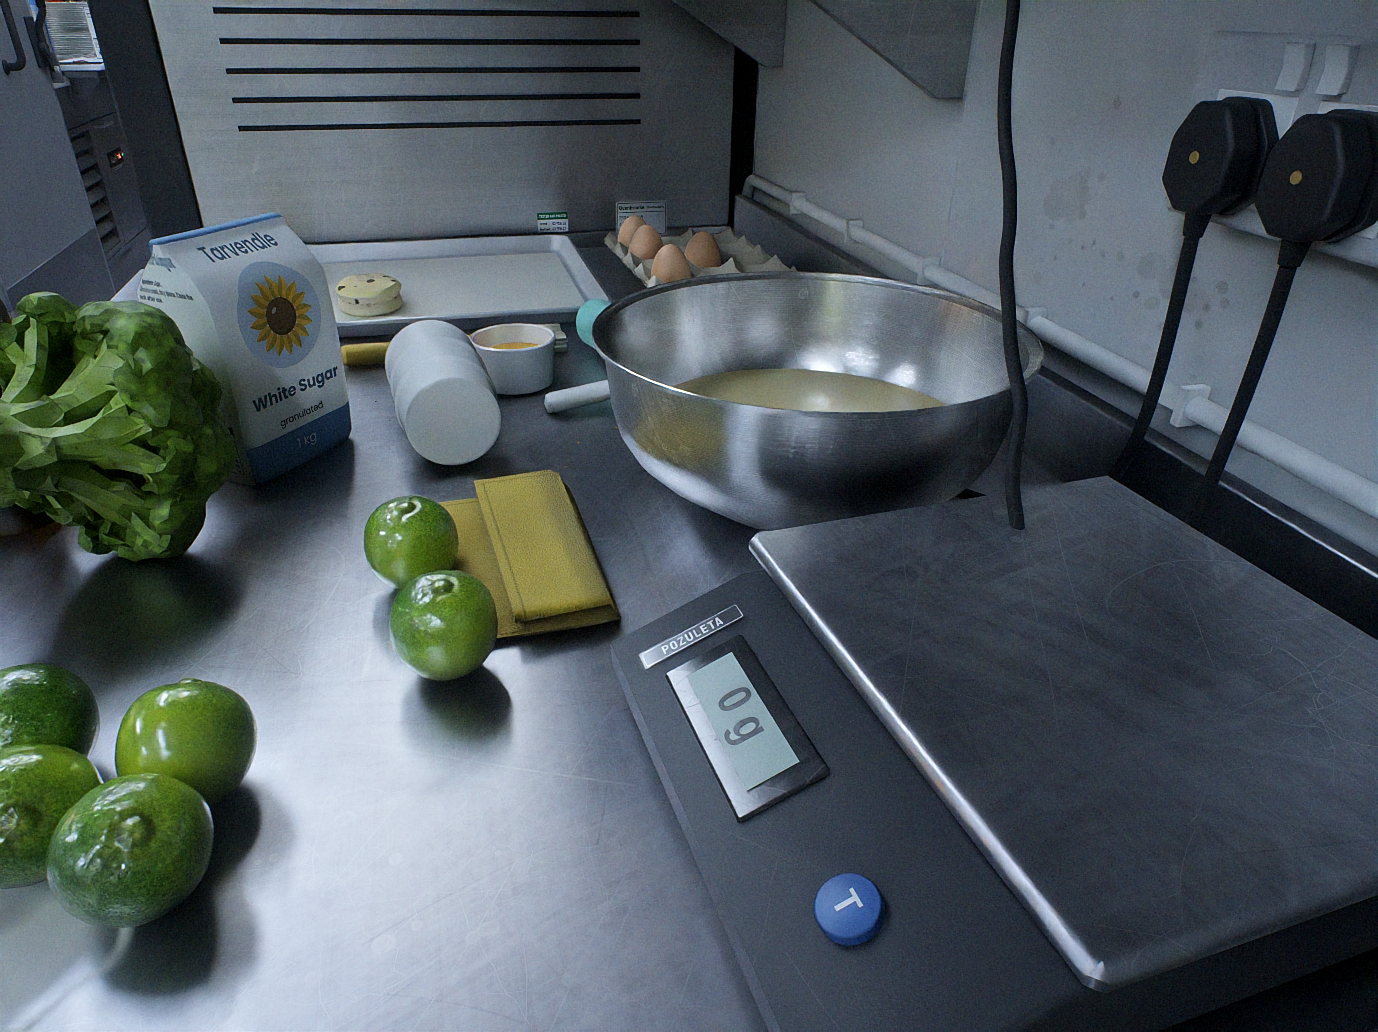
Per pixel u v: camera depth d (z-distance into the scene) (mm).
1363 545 450
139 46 998
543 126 1140
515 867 341
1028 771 296
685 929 319
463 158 1135
